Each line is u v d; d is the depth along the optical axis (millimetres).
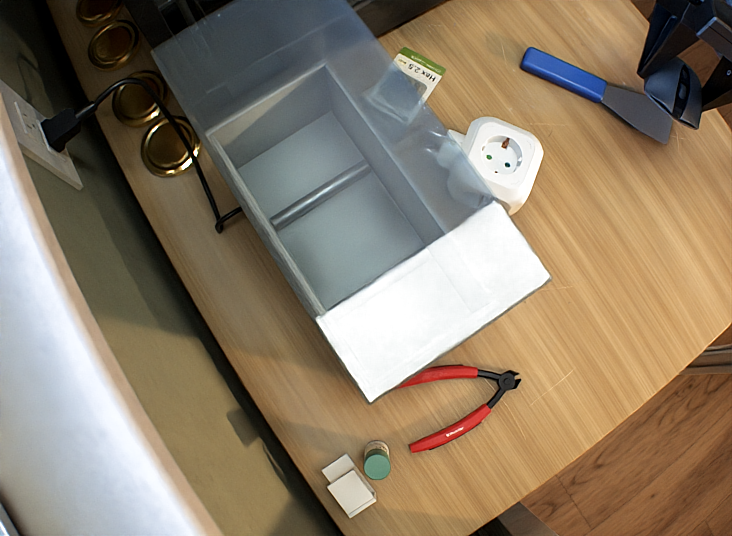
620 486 1353
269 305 582
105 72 634
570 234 596
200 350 558
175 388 418
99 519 186
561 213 600
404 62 632
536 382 568
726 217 601
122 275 458
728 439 1369
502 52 636
